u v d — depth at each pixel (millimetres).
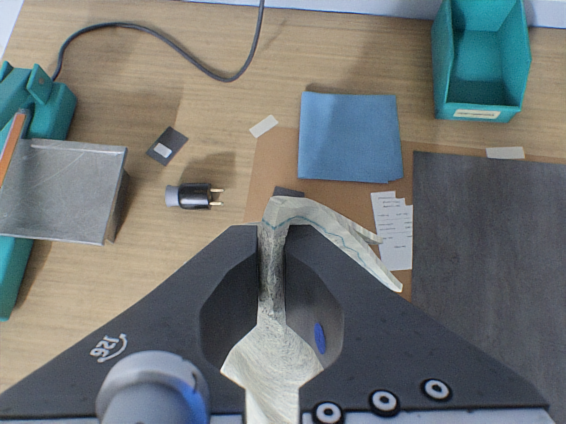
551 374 513
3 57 679
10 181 548
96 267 566
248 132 628
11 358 531
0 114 521
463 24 668
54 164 555
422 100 641
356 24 689
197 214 588
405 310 96
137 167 613
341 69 661
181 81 659
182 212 589
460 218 578
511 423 69
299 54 672
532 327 531
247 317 127
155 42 684
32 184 546
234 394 73
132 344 85
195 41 683
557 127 622
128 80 661
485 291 546
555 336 527
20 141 567
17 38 691
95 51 680
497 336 528
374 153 609
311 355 208
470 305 541
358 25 688
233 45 680
